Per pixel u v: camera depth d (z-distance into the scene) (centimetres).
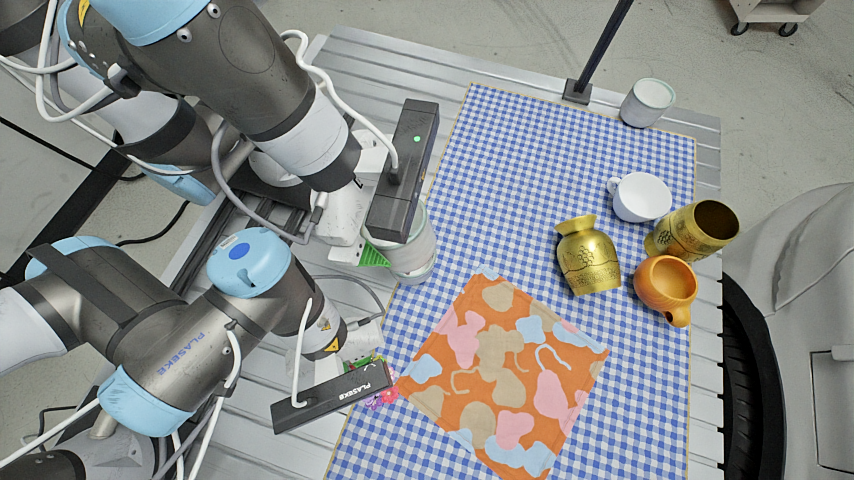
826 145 169.0
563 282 60.5
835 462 48.7
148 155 40.5
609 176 69.1
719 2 208.6
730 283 77.6
